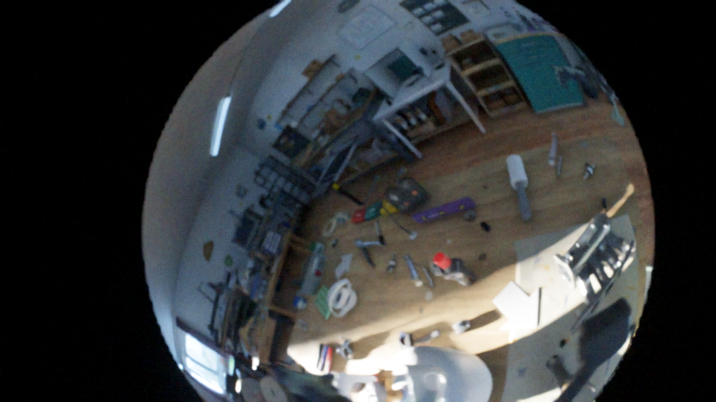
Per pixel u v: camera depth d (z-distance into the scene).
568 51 1.048
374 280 0.886
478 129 2.232
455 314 0.589
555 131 1.497
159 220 1.107
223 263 3.596
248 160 4.215
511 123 1.922
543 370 0.347
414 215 0.833
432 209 0.782
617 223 0.340
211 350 2.743
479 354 0.483
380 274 0.878
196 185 2.344
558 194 0.514
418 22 1.560
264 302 1.996
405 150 2.742
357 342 0.786
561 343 0.329
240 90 1.820
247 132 3.603
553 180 0.540
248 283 3.962
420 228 0.845
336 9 1.399
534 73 1.280
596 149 0.440
